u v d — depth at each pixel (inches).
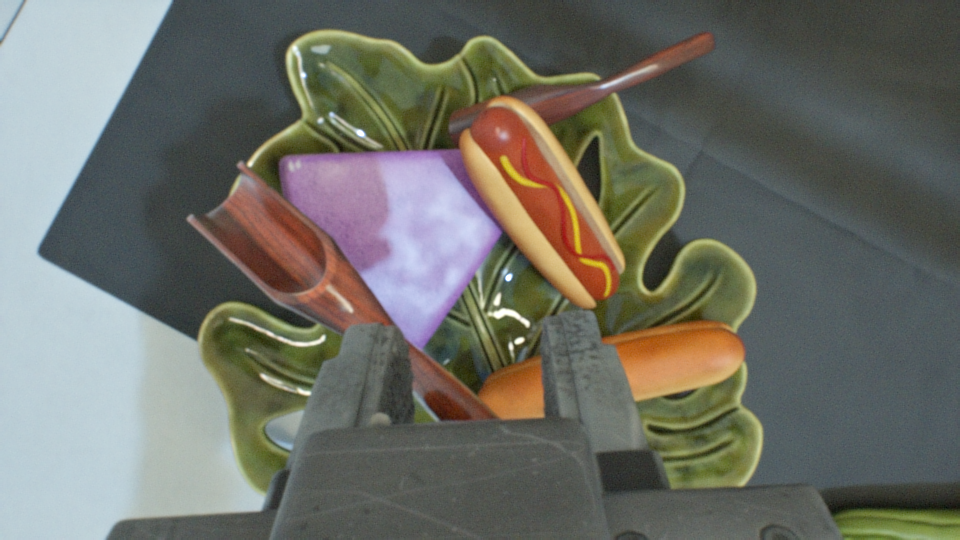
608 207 15.30
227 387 14.16
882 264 16.43
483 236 13.45
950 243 16.45
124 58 16.51
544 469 2.52
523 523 2.32
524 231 12.47
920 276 16.43
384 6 16.52
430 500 2.43
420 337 13.51
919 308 16.41
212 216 8.63
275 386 14.74
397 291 13.22
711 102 16.50
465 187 13.19
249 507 16.29
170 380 16.35
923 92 16.52
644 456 3.92
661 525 3.27
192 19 16.50
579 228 13.24
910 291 16.42
